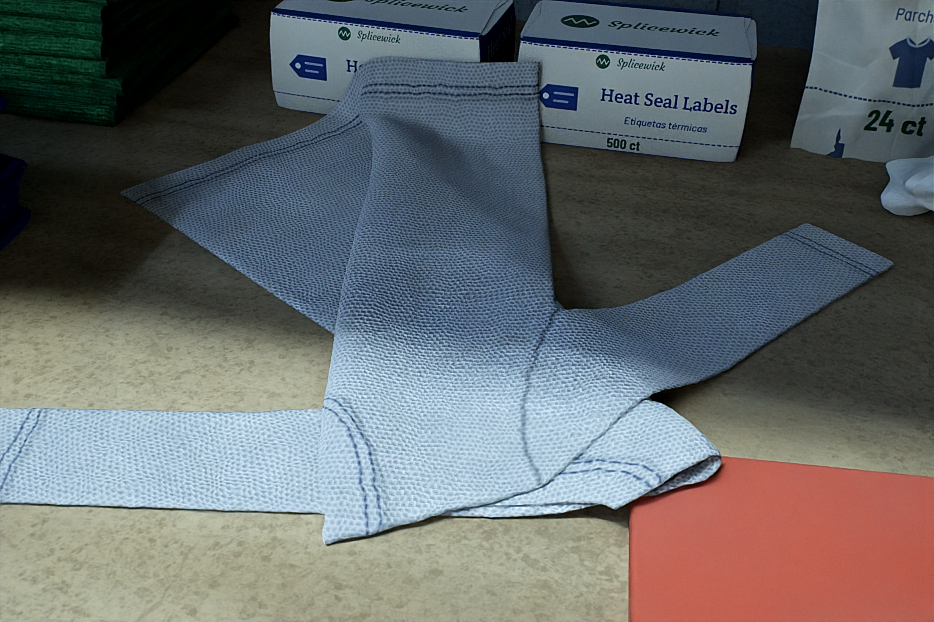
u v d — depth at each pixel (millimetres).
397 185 497
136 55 595
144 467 359
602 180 543
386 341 410
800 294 456
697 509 338
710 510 338
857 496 345
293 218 499
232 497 349
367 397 379
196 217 498
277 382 402
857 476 353
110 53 565
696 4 738
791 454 376
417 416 377
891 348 429
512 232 477
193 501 347
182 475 356
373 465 354
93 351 416
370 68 572
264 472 358
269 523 343
